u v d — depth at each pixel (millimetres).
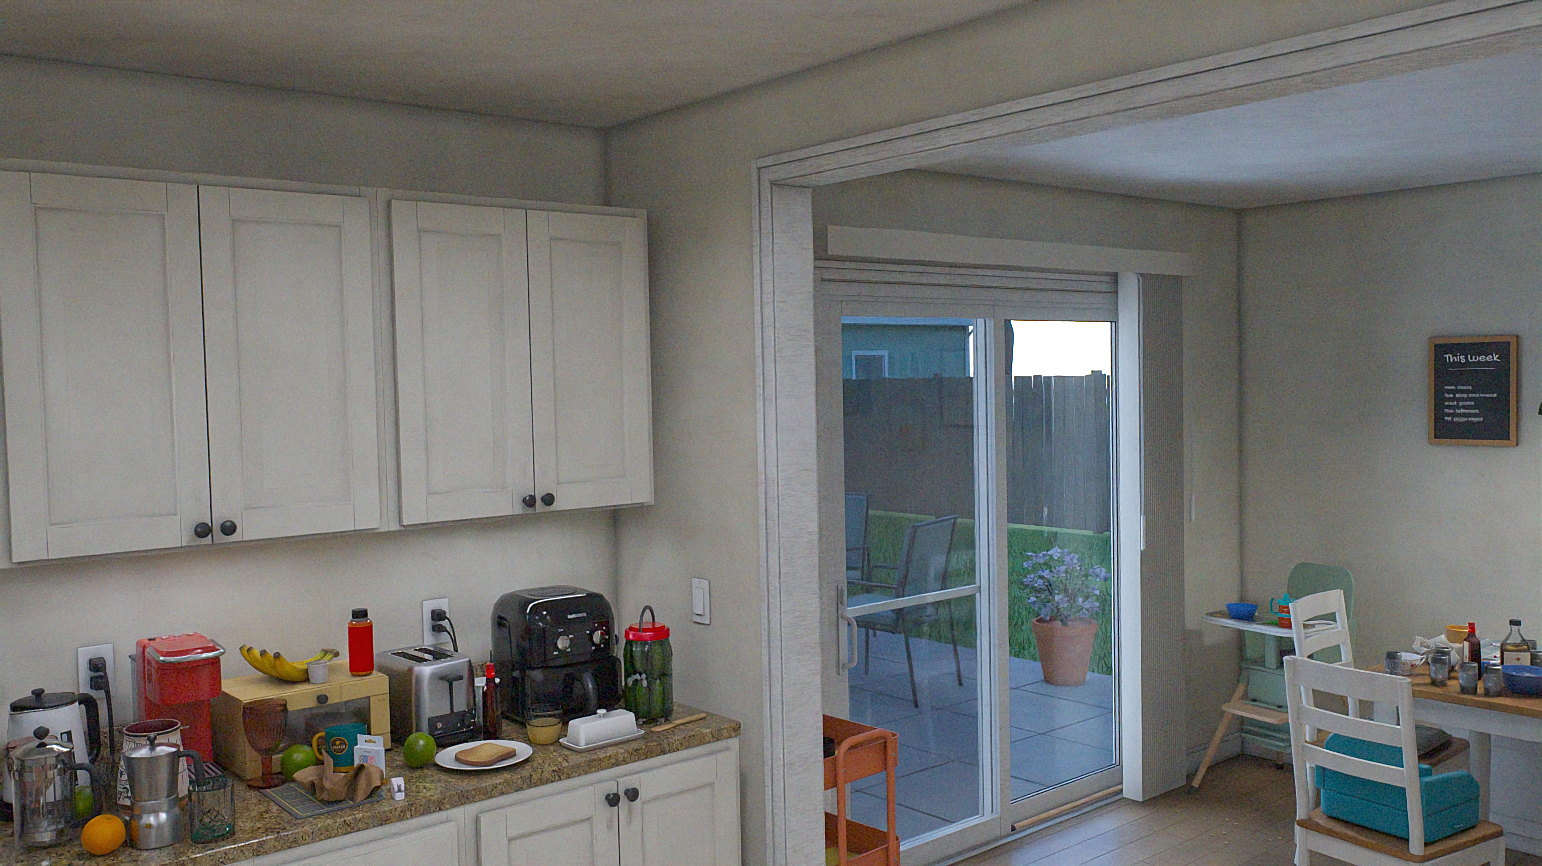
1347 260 5321
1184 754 5267
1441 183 4987
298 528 2705
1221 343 5612
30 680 2683
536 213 3053
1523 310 4818
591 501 3168
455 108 3236
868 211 4218
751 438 3122
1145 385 5034
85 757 2575
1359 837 3504
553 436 3095
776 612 3065
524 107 3242
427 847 2551
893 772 3403
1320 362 5430
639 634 3063
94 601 2758
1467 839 3473
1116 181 4746
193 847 2324
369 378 2797
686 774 2962
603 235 3174
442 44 2622
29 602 2678
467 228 2939
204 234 2571
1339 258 5347
